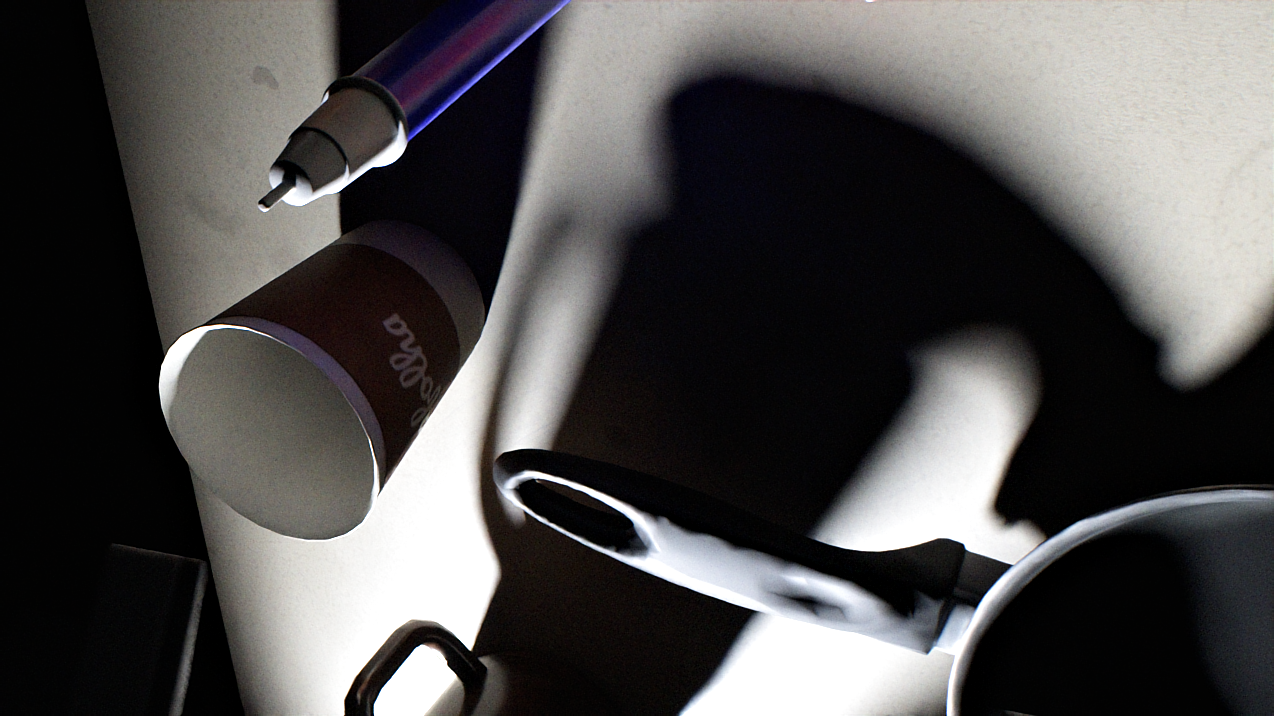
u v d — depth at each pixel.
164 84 0.617
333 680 0.768
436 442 0.644
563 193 0.544
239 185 0.625
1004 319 0.476
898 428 0.520
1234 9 0.386
